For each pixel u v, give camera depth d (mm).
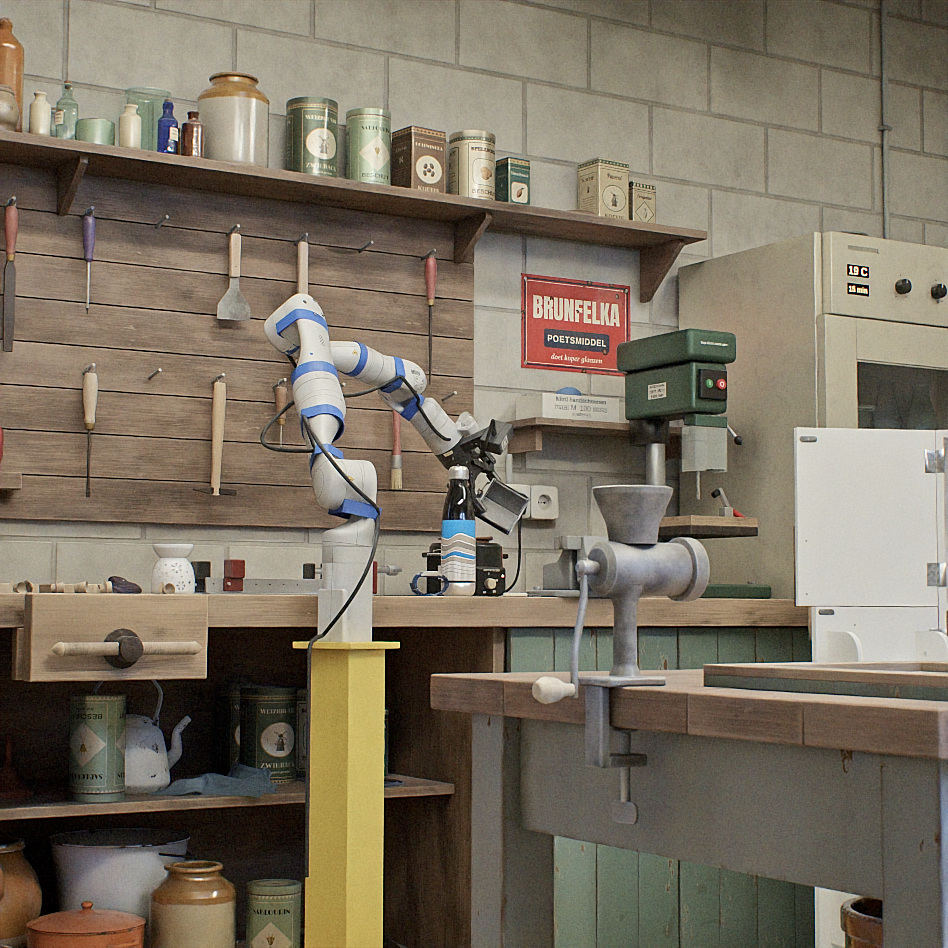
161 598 3128
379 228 4273
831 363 4236
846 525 3629
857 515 3635
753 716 1584
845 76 5132
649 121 4752
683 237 4544
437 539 4326
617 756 1764
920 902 1450
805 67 5053
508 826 1995
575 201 4606
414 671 3897
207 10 4101
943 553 3654
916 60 5285
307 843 3118
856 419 4266
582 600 1768
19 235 3813
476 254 4438
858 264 4303
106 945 3249
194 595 3161
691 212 4804
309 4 4240
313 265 4174
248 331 4076
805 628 4038
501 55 4516
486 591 4018
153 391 3947
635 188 4617
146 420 3934
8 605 3065
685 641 3858
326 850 3163
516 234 4507
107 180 3924
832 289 4254
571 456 4547
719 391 4207
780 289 4371
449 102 4426
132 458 3912
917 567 3649
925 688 1517
